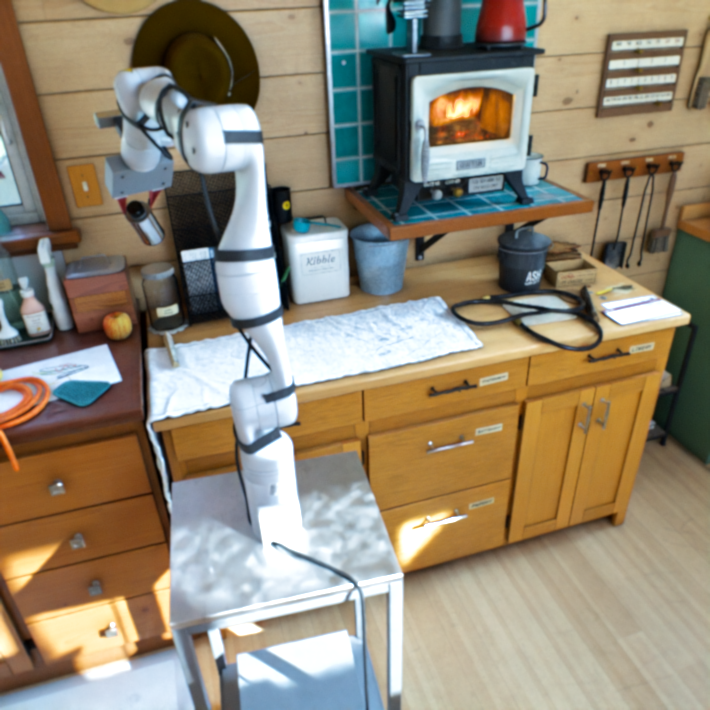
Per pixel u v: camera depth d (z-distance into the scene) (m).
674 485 2.451
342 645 1.557
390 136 1.681
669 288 2.561
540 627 1.938
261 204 0.933
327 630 1.955
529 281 1.943
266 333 0.980
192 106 0.889
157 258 1.905
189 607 1.045
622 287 1.969
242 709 1.426
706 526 2.264
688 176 2.354
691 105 2.181
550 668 1.822
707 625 1.922
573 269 2.073
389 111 1.654
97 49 1.595
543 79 1.994
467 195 1.734
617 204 2.319
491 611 1.993
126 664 1.871
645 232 2.360
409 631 1.942
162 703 1.759
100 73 1.623
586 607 1.993
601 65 2.030
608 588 2.052
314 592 1.063
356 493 1.265
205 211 1.864
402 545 1.944
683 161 2.314
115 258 1.778
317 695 1.449
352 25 1.715
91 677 1.836
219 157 0.881
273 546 1.153
